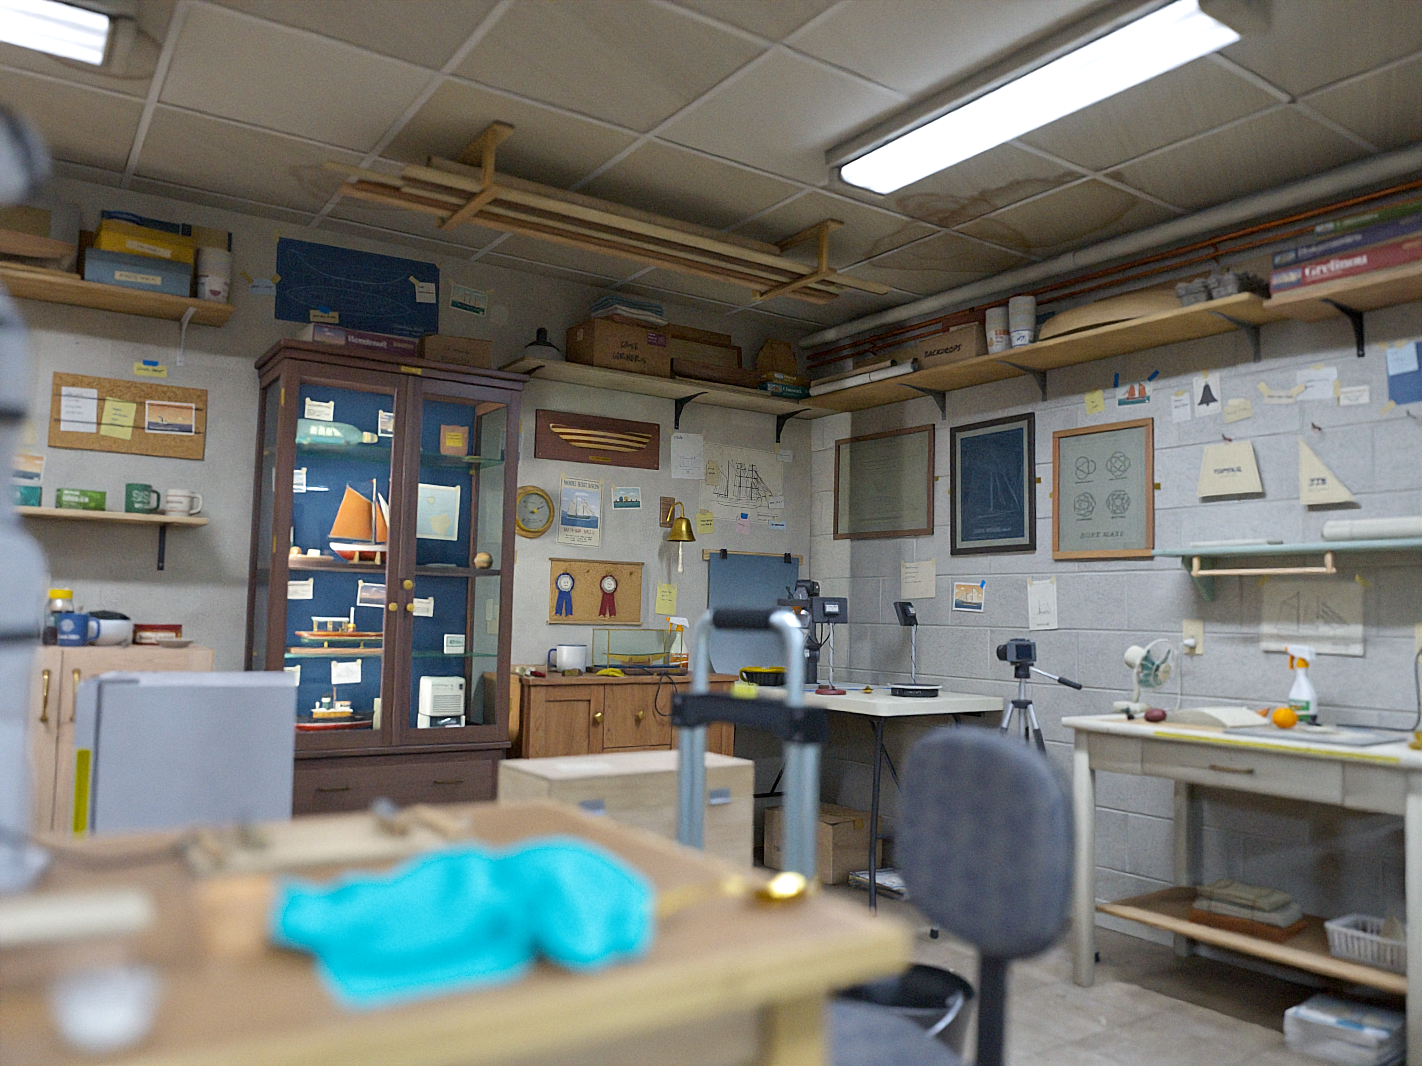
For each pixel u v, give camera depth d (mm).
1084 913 3018
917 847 1540
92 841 1214
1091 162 3137
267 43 2560
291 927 848
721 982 844
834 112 2871
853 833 4205
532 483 4268
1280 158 3063
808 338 5000
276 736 2417
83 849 1173
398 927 849
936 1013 2198
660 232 3354
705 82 2722
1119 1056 2519
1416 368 2896
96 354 3418
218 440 3616
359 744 3424
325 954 808
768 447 4948
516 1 2369
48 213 3328
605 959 834
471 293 4161
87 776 2271
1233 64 2547
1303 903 3063
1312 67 2552
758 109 2866
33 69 2688
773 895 1046
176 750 2339
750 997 859
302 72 2701
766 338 4974
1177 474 3493
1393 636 2911
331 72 2700
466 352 3809
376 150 3162
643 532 4547
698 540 4702
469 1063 726
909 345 4578
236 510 3637
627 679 3948
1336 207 3065
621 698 3943
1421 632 2846
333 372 3438
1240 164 3114
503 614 3727
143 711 2320
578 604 4343
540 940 845
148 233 3287
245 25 2479
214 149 3173
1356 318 3020
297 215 3709
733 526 4813
